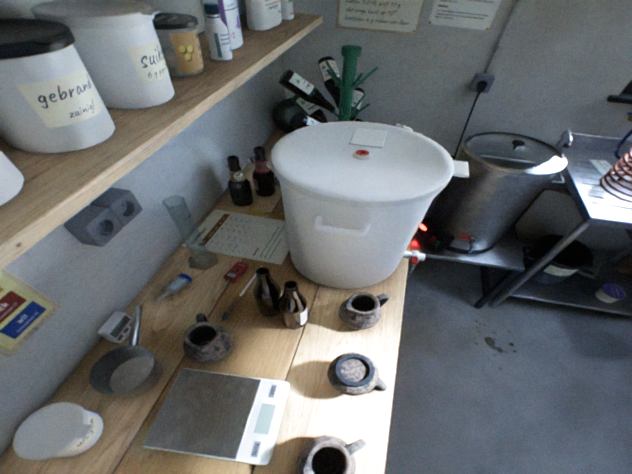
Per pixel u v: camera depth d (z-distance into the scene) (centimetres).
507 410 144.6
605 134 143.1
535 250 168.0
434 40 125.4
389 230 67.1
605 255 193.4
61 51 34.2
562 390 152.0
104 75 45.1
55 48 33.1
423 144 72.6
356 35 128.9
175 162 87.4
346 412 67.0
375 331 80.6
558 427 140.5
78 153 40.4
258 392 67.5
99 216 62.0
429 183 61.3
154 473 58.5
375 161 66.6
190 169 95.0
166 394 68.1
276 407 65.6
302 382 71.0
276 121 146.7
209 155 103.2
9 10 44.2
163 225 89.2
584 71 124.8
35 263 56.7
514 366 159.3
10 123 36.2
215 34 63.7
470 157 116.1
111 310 77.9
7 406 58.4
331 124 76.9
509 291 166.5
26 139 38.0
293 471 59.5
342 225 64.6
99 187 37.7
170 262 93.6
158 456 60.3
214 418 63.4
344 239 68.7
